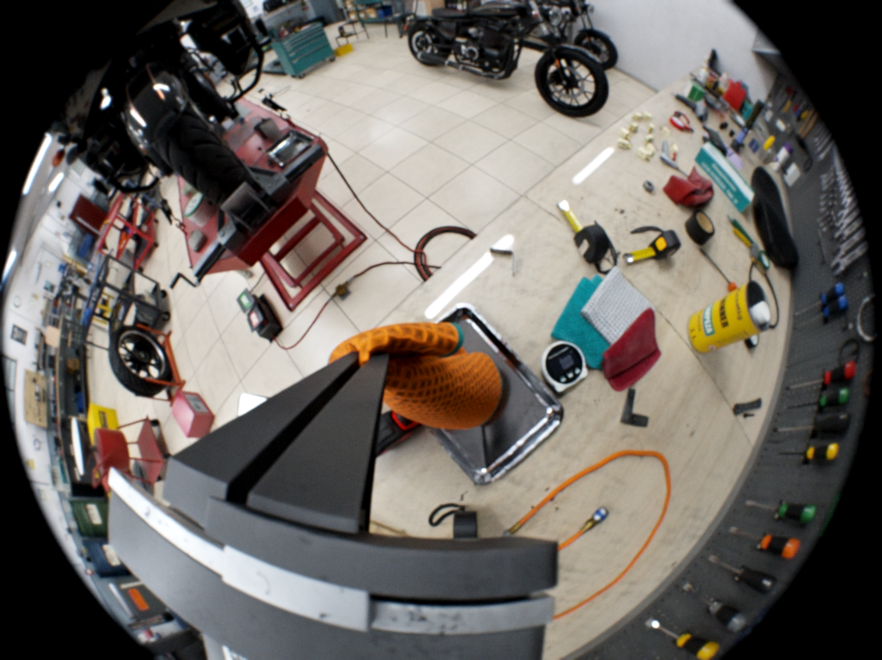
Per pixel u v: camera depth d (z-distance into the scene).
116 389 1.707
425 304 0.500
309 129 2.097
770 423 0.281
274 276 1.620
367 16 3.235
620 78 1.966
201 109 0.498
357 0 2.576
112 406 1.667
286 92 2.598
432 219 1.583
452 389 0.200
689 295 0.436
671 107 0.615
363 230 1.625
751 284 0.249
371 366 0.105
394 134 1.866
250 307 1.423
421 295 0.506
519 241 0.511
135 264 1.974
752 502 0.193
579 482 0.385
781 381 0.302
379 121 1.954
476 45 1.576
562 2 1.292
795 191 0.325
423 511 0.405
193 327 1.654
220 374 1.507
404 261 1.513
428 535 0.391
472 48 1.613
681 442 0.366
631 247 0.480
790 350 0.299
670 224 0.483
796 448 0.152
